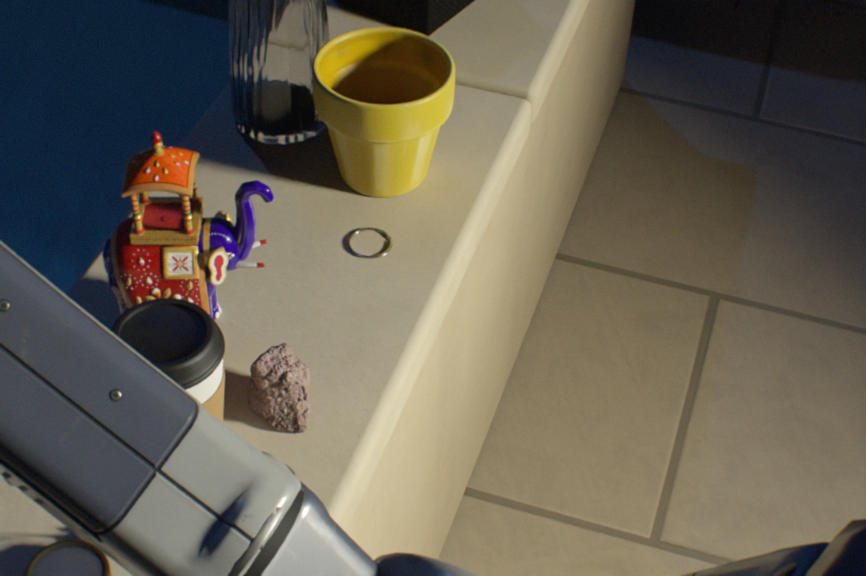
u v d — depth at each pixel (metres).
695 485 1.422
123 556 0.413
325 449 0.780
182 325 0.706
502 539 1.362
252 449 0.431
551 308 1.621
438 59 0.935
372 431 0.794
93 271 0.888
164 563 0.410
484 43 1.111
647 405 1.507
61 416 0.405
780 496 1.414
